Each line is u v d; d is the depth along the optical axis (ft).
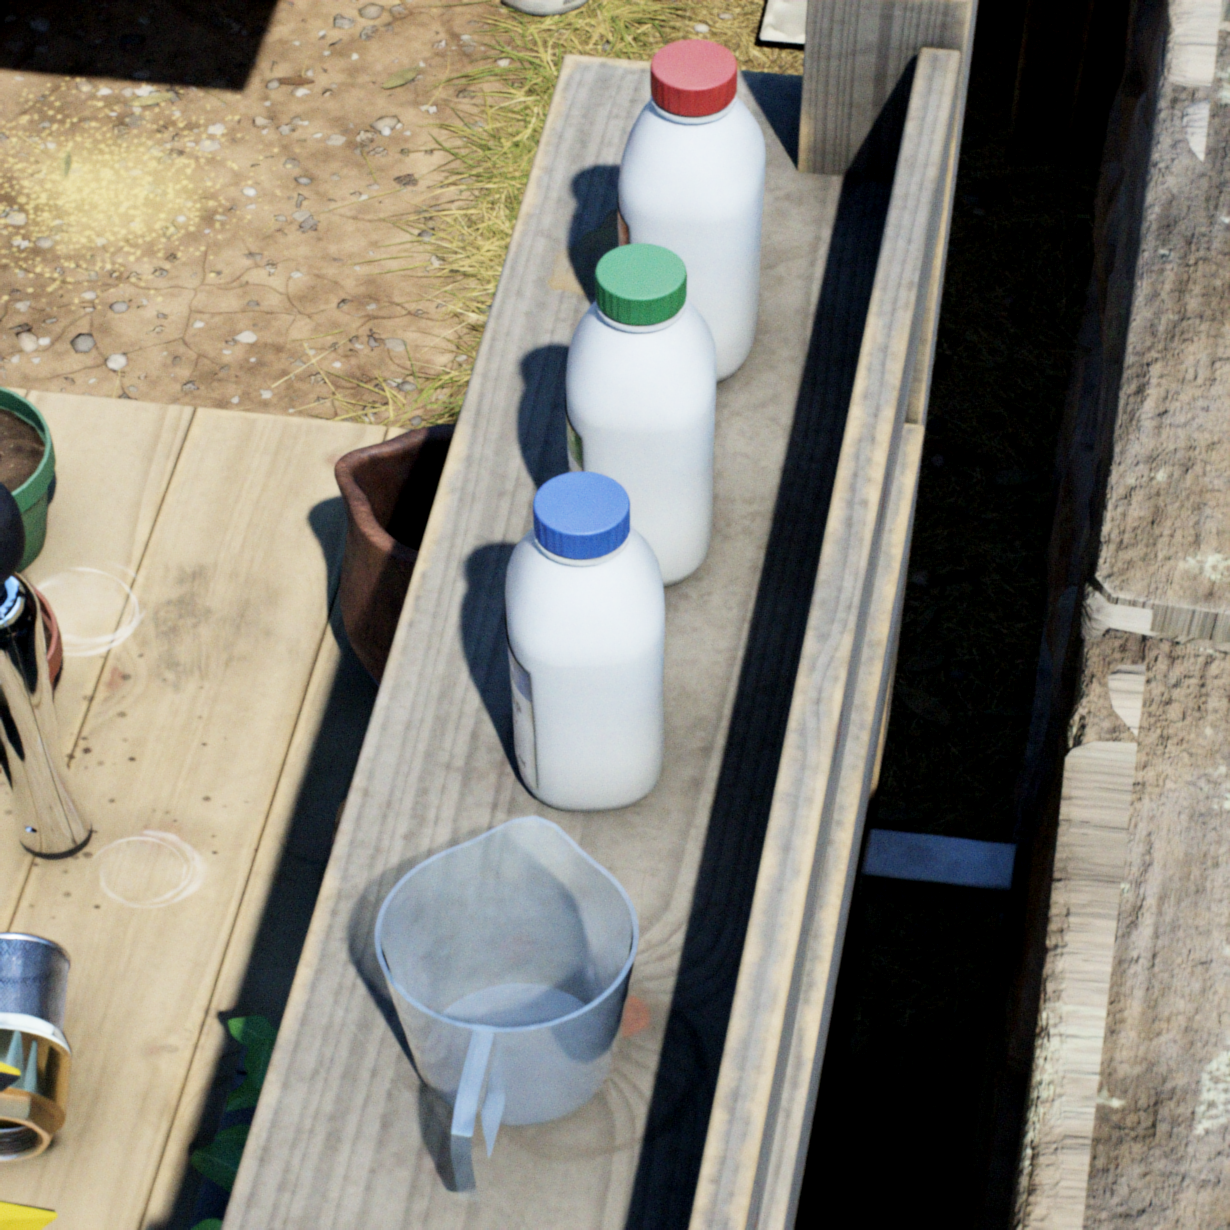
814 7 4.874
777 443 4.855
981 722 9.282
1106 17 11.094
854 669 4.446
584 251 5.101
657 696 4.246
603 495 3.976
